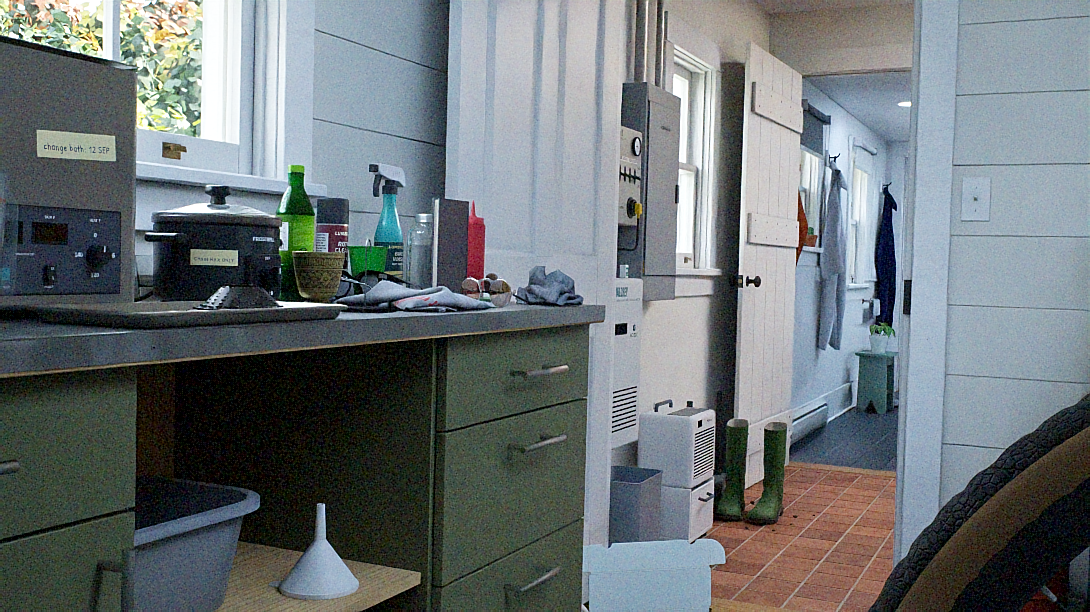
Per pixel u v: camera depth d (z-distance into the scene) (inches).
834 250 269.50
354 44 93.31
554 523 81.39
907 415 113.92
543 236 112.60
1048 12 108.09
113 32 72.56
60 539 40.99
